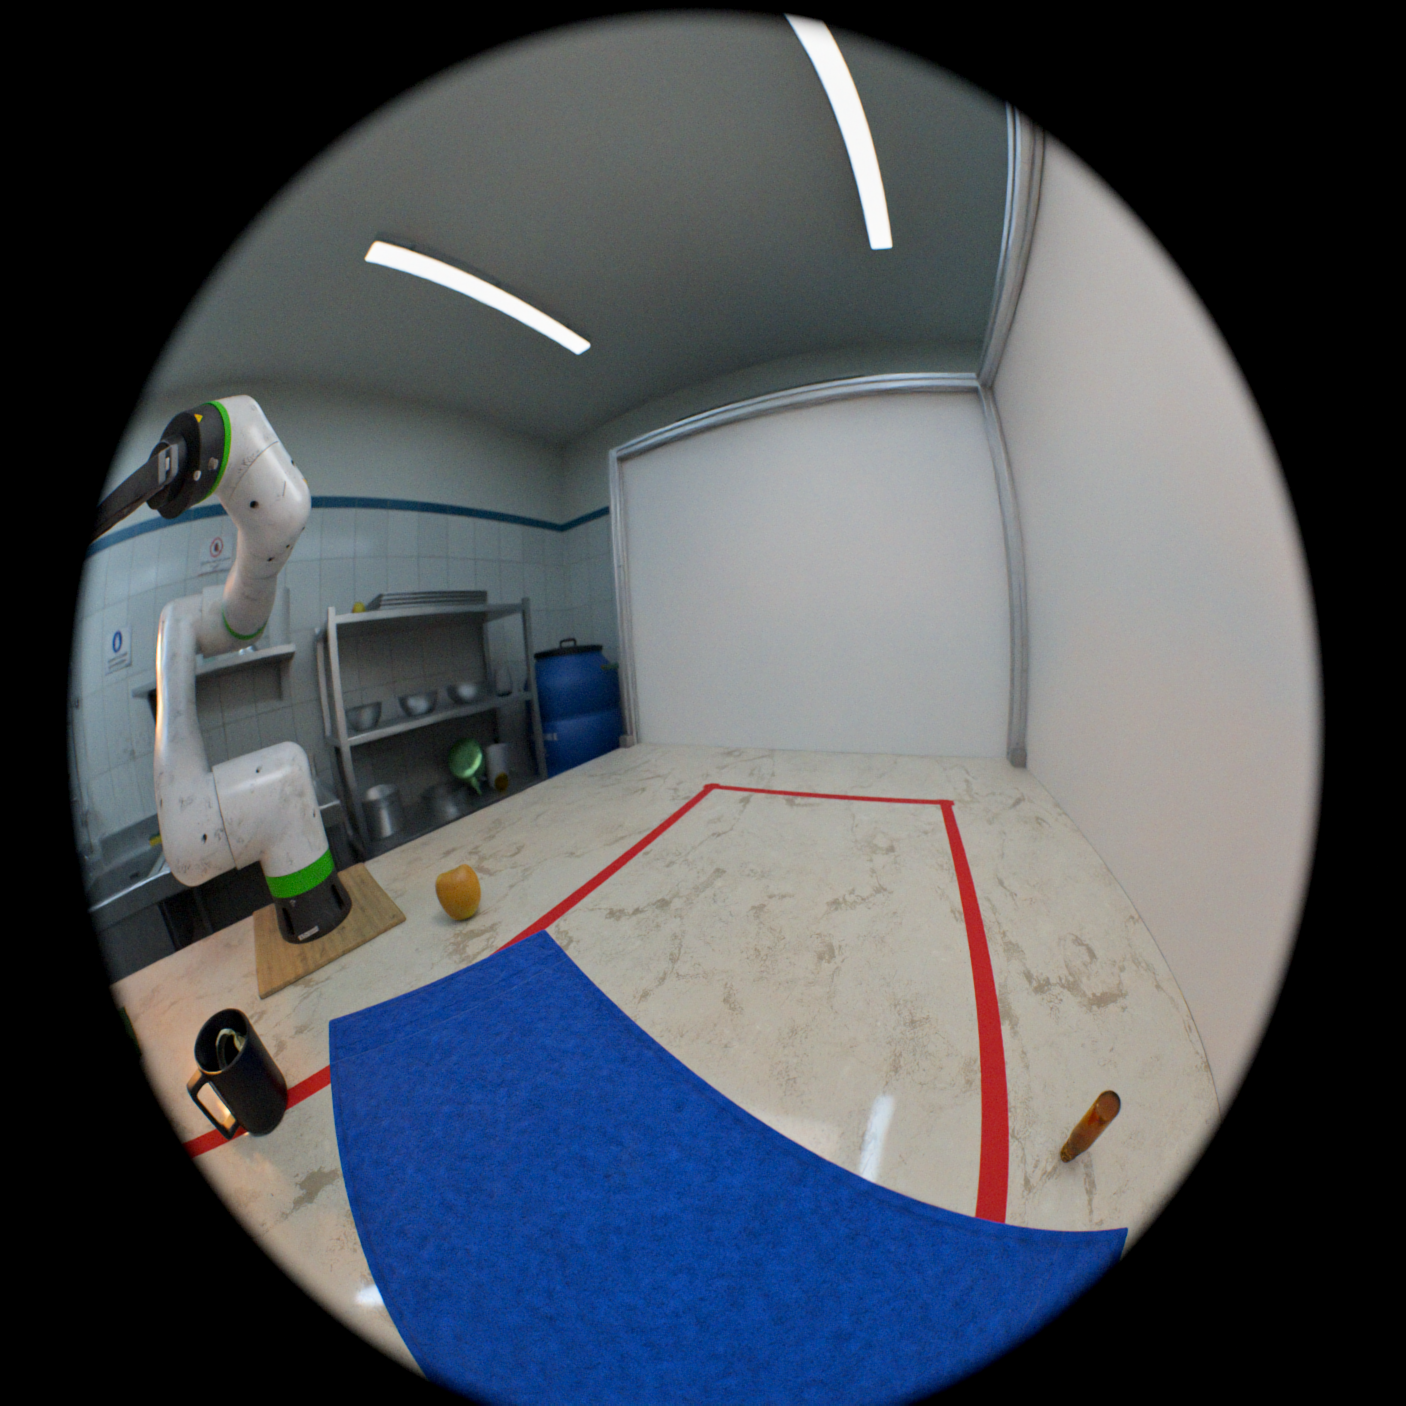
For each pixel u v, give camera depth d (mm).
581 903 513
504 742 2329
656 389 2019
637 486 1242
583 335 1379
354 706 1430
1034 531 612
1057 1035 181
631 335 1481
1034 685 716
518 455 2220
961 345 1228
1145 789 264
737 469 1073
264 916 332
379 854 1183
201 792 195
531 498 2382
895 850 559
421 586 1736
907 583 918
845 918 433
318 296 409
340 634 1209
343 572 1303
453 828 764
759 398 952
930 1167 138
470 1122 189
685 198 675
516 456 2206
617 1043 290
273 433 183
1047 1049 176
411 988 321
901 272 906
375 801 1273
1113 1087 97
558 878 577
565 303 1158
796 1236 119
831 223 738
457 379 1435
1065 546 474
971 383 656
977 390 670
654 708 1372
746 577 1131
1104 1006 171
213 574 631
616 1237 125
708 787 928
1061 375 296
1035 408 438
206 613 267
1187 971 104
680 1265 107
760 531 1082
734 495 1095
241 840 247
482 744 2175
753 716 1204
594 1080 250
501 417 1955
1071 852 412
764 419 998
